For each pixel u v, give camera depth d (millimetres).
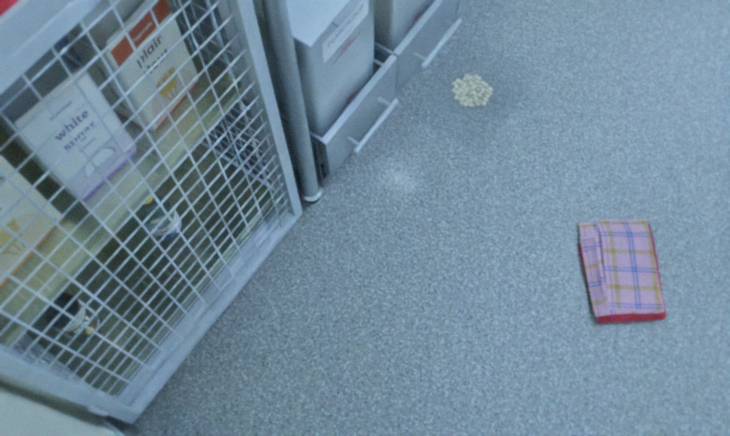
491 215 1618
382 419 1422
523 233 1599
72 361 1353
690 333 1500
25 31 629
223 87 1125
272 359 1474
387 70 1528
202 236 1465
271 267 1562
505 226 1606
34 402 1030
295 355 1477
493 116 1734
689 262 1569
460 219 1613
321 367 1466
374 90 1524
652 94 1762
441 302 1527
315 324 1506
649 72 1791
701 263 1568
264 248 1502
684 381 1456
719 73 1789
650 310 1477
